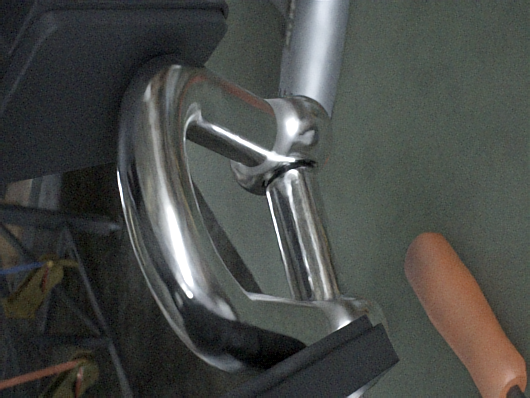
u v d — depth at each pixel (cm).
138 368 336.0
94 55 11.6
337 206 57.7
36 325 463.5
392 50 53.7
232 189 70.9
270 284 64.5
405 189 51.6
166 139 11.0
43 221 343.0
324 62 56.2
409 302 50.6
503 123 45.1
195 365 292.7
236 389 9.8
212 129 13.0
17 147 12.2
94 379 249.0
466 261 46.7
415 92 51.5
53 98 11.8
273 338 11.9
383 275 52.9
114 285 365.3
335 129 58.5
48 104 11.8
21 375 260.2
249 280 264.5
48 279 284.2
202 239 10.9
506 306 44.0
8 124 11.6
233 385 268.5
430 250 45.8
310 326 12.9
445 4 49.7
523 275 43.1
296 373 10.4
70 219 348.1
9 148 12.1
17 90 11.1
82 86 12.0
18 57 10.9
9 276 457.5
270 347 11.8
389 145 53.3
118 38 11.7
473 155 46.8
